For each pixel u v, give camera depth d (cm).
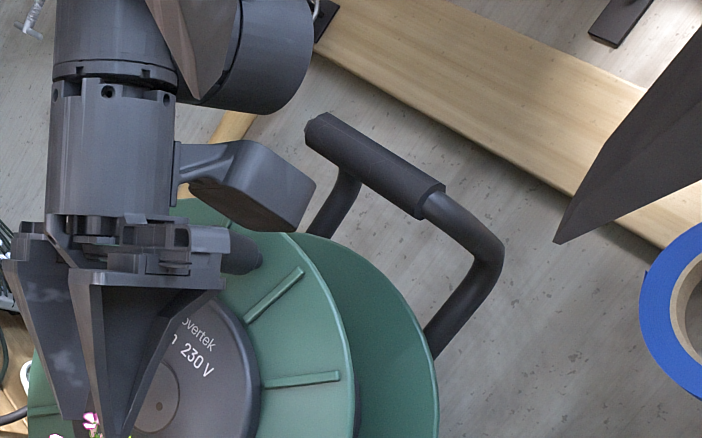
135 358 38.1
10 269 43.1
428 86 67.8
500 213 64.1
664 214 54.7
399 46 70.2
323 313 48.0
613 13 60.4
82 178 37.7
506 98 63.2
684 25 57.6
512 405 61.2
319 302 48.3
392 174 50.3
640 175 13.6
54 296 42.9
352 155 52.2
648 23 59.2
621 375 56.7
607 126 57.9
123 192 37.5
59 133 38.5
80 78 38.8
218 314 51.4
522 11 65.6
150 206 38.2
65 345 43.0
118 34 37.1
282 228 42.9
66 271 43.3
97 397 37.5
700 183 53.5
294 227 41.9
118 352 37.7
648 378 55.6
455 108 65.9
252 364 50.0
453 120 65.8
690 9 57.5
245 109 42.6
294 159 78.2
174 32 17.2
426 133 69.5
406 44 69.8
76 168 37.8
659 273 49.9
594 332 58.3
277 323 49.9
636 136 14.0
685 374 47.9
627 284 57.3
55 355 42.7
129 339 37.7
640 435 55.3
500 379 62.1
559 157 59.8
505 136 62.7
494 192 64.7
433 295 66.7
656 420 54.9
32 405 63.1
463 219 49.2
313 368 47.9
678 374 48.1
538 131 61.1
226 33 18.6
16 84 111.3
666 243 54.3
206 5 17.2
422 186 49.0
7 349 83.6
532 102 61.8
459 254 65.8
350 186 62.6
